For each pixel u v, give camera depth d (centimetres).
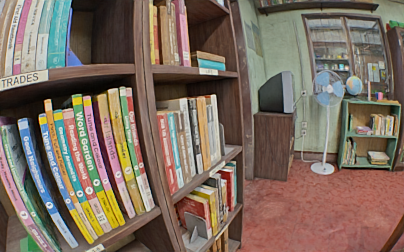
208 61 52.2
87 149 23.9
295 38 176.4
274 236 92.7
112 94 27.1
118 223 28.1
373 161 123.6
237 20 146.4
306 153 201.1
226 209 67.4
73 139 21.7
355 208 86.6
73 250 17.8
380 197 80.0
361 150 149.3
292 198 130.9
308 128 194.5
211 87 75.9
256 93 179.7
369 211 74.3
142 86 30.9
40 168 18.3
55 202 21.0
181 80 60.3
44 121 16.8
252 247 87.4
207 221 56.0
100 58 38.8
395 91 100.2
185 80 62.4
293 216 107.6
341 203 100.6
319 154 189.5
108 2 32.9
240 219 82.4
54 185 34.0
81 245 19.8
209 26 68.8
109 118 28.1
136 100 30.8
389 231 42.8
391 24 69.6
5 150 10.9
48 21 14.3
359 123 147.5
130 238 55.8
